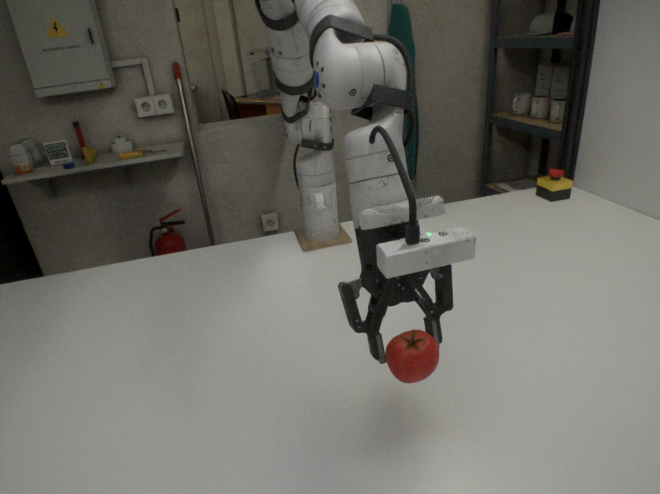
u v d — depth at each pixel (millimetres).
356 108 494
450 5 2012
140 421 598
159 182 2015
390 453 518
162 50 1792
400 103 457
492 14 1947
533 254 930
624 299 750
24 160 1661
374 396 605
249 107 5327
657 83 962
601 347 647
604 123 1132
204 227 2163
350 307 484
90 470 528
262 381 653
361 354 689
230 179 2096
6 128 1757
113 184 1965
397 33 1937
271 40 738
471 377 620
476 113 2281
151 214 2068
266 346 729
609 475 459
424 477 484
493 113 2143
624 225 1016
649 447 483
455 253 387
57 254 2029
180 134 1951
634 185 1077
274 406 605
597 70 1119
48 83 1640
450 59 2123
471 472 484
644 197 1055
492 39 1985
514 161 2468
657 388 561
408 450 519
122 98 1828
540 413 548
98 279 1006
